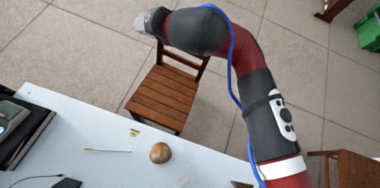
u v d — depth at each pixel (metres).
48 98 0.910
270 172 0.354
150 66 1.883
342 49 2.727
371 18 2.757
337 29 2.856
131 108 1.278
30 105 0.808
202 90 1.939
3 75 1.537
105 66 1.768
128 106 1.277
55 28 1.771
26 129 0.776
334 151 1.681
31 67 1.607
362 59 2.765
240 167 1.032
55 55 1.688
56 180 0.813
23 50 1.637
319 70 2.463
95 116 0.935
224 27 0.384
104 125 0.931
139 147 0.938
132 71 1.819
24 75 1.573
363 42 2.843
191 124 1.790
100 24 1.899
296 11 2.752
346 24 2.957
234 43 0.417
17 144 0.756
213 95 1.952
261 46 2.346
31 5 1.788
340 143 2.154
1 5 1.720
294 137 0.378
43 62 1.644
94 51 1.790
